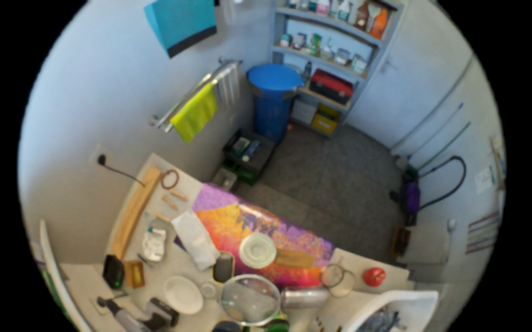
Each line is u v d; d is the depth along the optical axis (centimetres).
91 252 26.0
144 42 23.9
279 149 156.4
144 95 36.9
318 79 109.2
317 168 148.7
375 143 164.5
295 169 147.9
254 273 37.2
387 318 17.8
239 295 33.5
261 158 124.5
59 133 10.7
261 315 28.6
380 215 128.3
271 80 84.8
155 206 43.9
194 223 41.2
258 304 32.4
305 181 143.3
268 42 91.2
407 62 62.8
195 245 34.1
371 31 48.7
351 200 135.7
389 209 130.4
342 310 21.0
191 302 31.5
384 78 94.1
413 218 118.7
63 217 14.2
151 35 24.1
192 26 28.6
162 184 46.3
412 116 102.1
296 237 41.2
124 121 33.9
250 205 46.6
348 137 165.6
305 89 125.2
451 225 49.3
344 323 16.2
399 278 32.1
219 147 110.2
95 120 22.7
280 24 87.2
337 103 119.7
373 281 28.1
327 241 41.4
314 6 56.3
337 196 137.4
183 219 41.1
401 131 127.5
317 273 36.9
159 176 46.5
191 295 32.6
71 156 17.1
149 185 44.3
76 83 10.5
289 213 131.5
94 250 27.9
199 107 51.4
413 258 81.1
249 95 114.1
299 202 135.4
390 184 142.2
